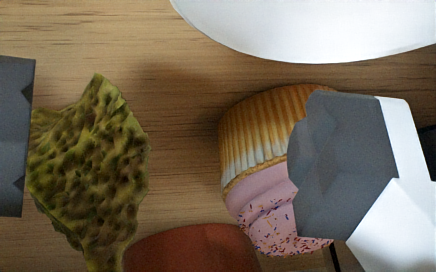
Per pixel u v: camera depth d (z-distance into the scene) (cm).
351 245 11.9
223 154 30.4
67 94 27.0
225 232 42.5
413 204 10.4
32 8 22.1
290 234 28.8
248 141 29.1
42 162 21.9
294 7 22.7
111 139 20.8
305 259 53.6
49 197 21.2
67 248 41.7
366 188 10.9
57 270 44.9
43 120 24.6
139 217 39.5
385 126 11.3
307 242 29.9
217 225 42.5
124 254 43.9
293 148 12.4
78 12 22.8
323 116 11.2
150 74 26.9
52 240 40.1
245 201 29.2
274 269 54.4
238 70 27.9
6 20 22.4
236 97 29.7
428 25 23.8
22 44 23.7
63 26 23.3
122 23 23.8
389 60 29.4
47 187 21.5
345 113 11.2
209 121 31.1
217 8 21.0
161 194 37.2
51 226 38.2
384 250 11.3
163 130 31.0
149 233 42.1
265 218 28.6
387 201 10.9
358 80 30.4
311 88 29.7
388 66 29.9
